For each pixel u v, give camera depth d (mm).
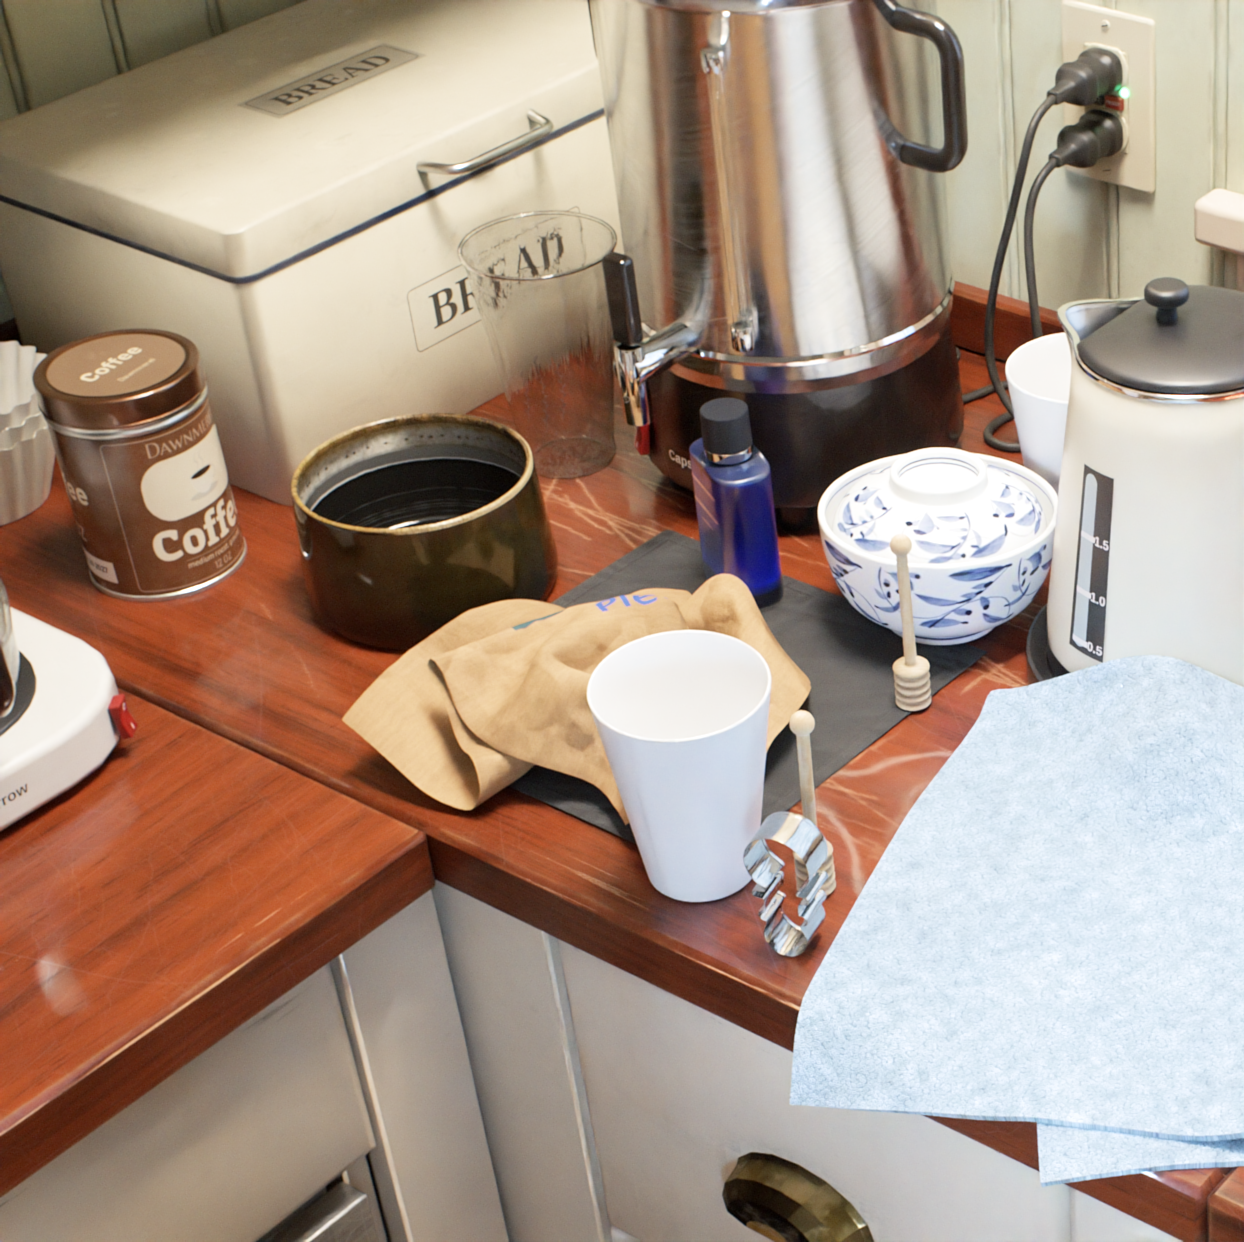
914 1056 1249
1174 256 1702
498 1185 1612
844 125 1482
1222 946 1302
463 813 1410
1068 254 1753
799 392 1574
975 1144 1291
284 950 1337
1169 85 1634
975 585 1468
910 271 1566
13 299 1727
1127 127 1663
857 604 1501
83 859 1381
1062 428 1532
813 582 1591
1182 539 1373
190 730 1474
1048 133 1709
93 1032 1273
